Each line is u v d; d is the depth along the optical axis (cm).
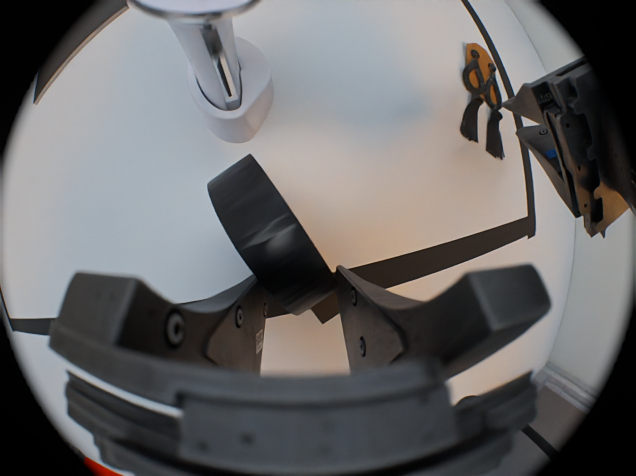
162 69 13.6
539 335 28.3
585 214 6.2
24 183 10.6
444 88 18.2
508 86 19.8
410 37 16.9
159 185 15.3
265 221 9.0
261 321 11.7
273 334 18.4
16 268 11.0
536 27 16.0
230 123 12.4
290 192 17.2
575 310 26.9
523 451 41.0
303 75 16.0
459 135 19.1
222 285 17.2
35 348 12.4
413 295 20.3
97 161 13.6
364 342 8.5
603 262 19.3
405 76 17.4
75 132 12.4
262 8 14.2
